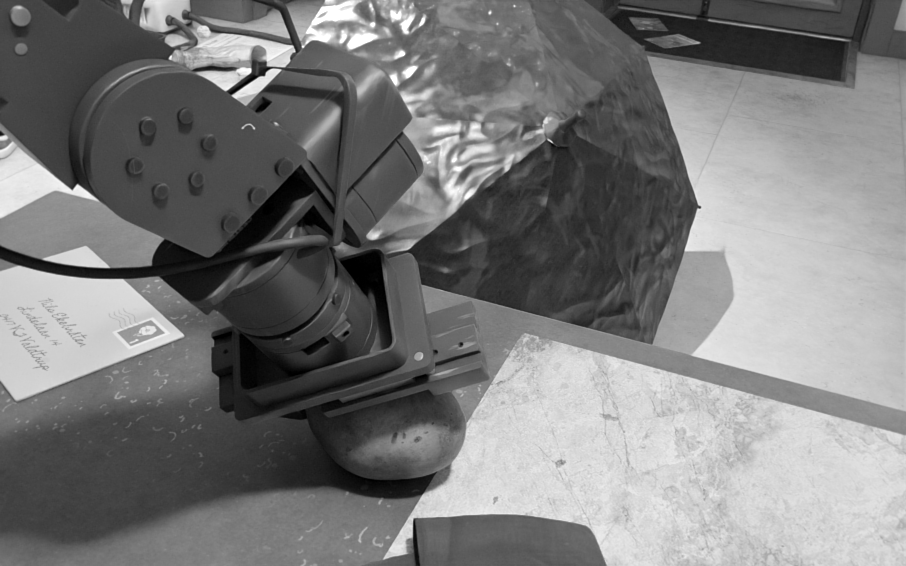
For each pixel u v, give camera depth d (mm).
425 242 1653
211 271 368
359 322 435
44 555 462
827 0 4175
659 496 518
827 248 2442
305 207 374
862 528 504
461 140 1670
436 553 452
